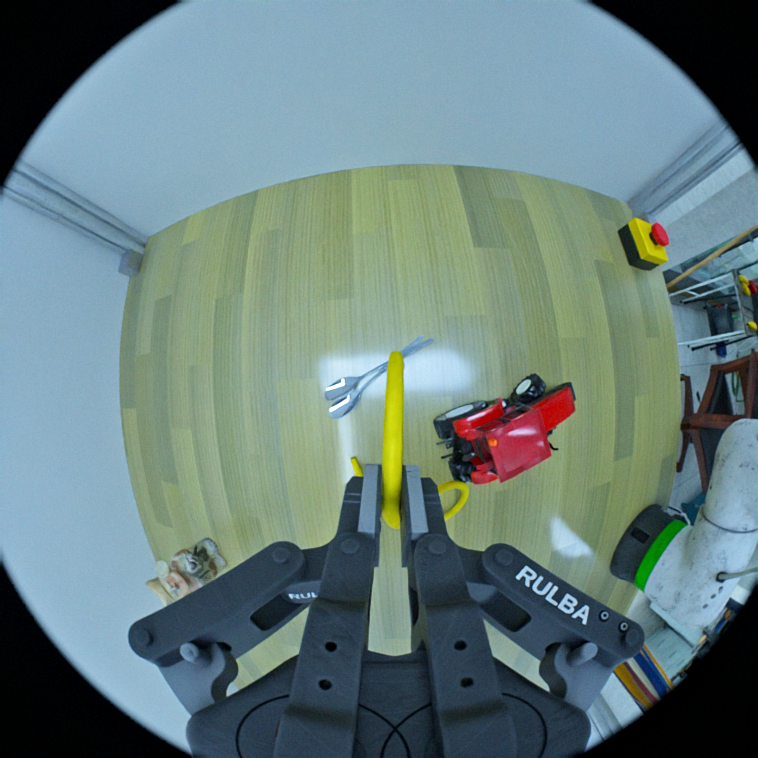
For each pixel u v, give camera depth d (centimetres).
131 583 20.7
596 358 27.5
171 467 29.8
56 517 11.3
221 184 27.5
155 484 29.9
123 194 19.3
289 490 28.8
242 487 29.1
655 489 25.5
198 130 16.1
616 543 25.6
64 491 14.8
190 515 29.4
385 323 29.1
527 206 28.9
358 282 29.5
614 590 24.6
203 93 11.1
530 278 28.5
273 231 30.5
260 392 29.5
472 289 28.8
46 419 14.2
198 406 29.9
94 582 12.8
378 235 29.7
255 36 6.4
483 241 29.0
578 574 25.8
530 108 16.5
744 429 8.3
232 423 29.5
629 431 26.6
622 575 22.0
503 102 16.7
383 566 27.7
